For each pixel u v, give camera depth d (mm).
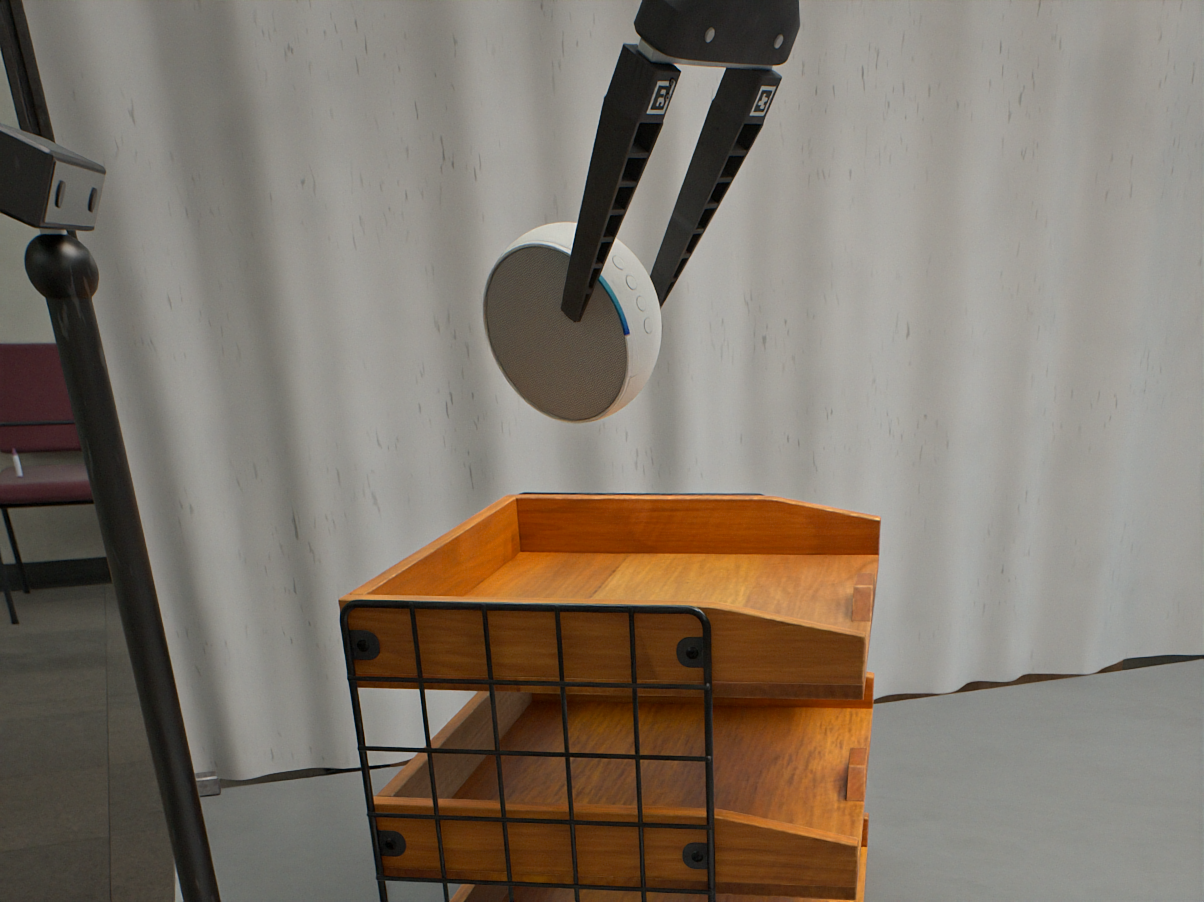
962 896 1006
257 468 1165
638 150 648
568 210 1161
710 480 1292
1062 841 1094
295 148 1069
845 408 1299
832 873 735
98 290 1075
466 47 1081
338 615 1220
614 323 712
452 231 1136
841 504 1335
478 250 1141
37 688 4048
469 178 1118
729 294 1241
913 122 1232
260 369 1131
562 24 1103
